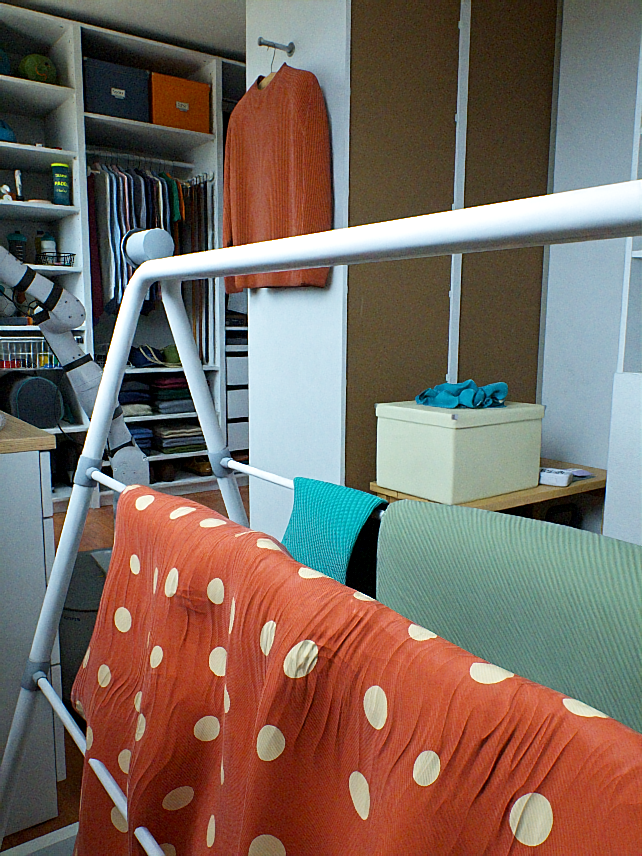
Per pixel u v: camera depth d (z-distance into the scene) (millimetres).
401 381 2399
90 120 3525
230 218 2493
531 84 2584
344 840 279
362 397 2309
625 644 272
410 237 300
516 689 218
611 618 279
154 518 422
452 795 226
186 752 373
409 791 237
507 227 259
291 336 2444
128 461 1846
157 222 3767
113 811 430
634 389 2071
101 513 3624
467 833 223
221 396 4070
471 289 2538
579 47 2552
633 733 190
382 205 2257
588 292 2603
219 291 3978
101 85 3498
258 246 401
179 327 556
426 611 383
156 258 539
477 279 2549
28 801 1365
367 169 2205
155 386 3990
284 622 300
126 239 560
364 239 324
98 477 526
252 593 321
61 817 1406
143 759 378
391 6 2179
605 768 189
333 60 2138
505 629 338
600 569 295
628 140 2433
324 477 2353
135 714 423
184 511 410
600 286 2562
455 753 227
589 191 234
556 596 306
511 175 2583
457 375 2545
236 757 328
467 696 228
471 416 2003
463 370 2567
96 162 4048
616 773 186
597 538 320
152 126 3645
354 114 2150
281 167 2224
